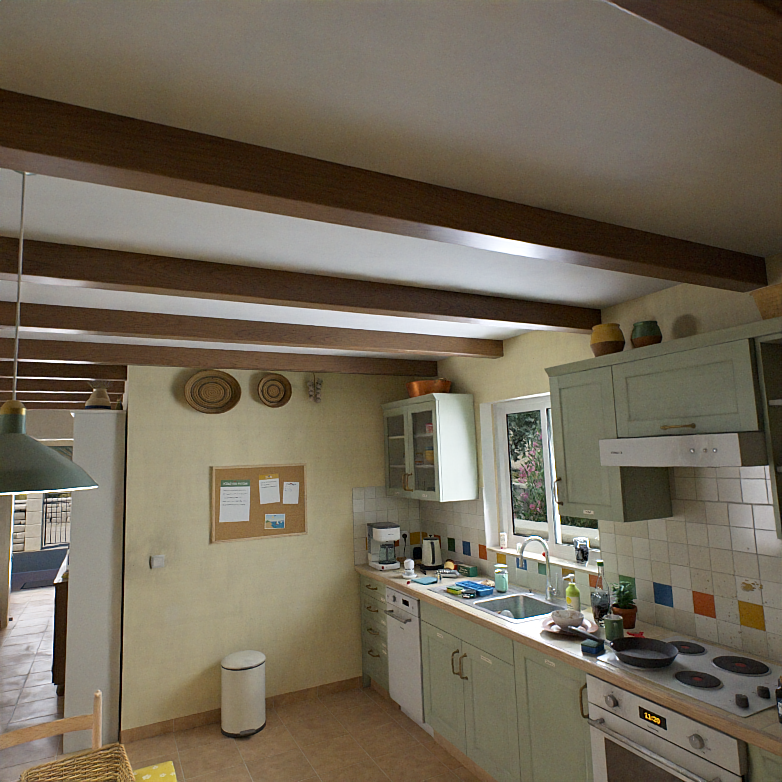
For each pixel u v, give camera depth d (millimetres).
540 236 1675
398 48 1006
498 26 962
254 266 2118
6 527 6186
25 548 11529
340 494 4314
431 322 3120
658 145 1360
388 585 3762
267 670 3910
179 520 3772
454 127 1256
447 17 938
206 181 1237
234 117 1192
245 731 3482
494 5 916
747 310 2268
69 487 1165
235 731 3497
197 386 3917
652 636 2462
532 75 1090
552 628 2598
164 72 1048
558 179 1515
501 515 3847
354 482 4378
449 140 1308
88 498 3585
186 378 3904
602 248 1792
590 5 923
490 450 3902
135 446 3705
